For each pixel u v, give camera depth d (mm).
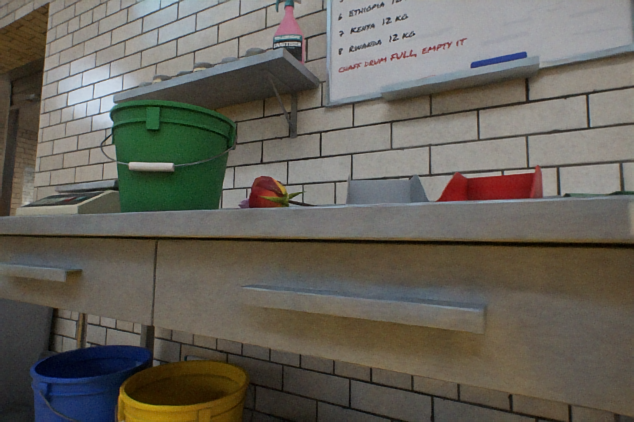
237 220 501
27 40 2728
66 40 2133
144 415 808
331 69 1248
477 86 1031
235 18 1502
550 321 357
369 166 1164
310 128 1282
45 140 2147
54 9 2233
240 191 1408
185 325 587
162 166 763
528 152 956
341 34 1241
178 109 785
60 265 774
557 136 928
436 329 406
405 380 1053
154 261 638
